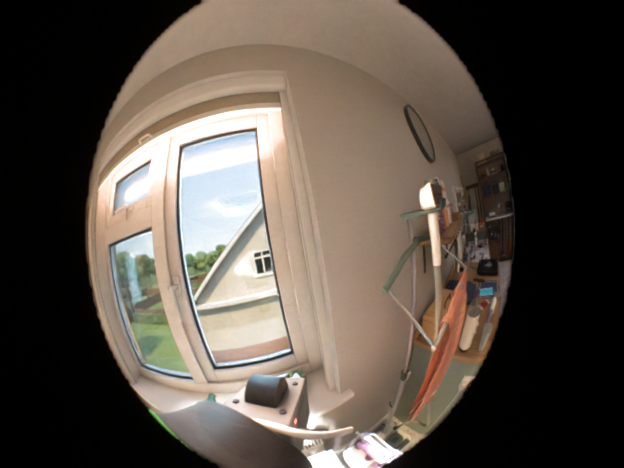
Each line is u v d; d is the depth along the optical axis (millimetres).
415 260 325
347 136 445
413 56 336
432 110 783
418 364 409
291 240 531
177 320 359
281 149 551
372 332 408
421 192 250
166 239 393
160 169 380
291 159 414
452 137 1121
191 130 450
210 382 363
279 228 541
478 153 1002
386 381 428
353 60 528
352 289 393
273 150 541
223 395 352
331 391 373
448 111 670
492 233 817
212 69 311
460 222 454
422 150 666
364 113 501
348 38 380
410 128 659
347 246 399
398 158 543
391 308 445
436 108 727
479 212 1328
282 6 196
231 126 512
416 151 645
